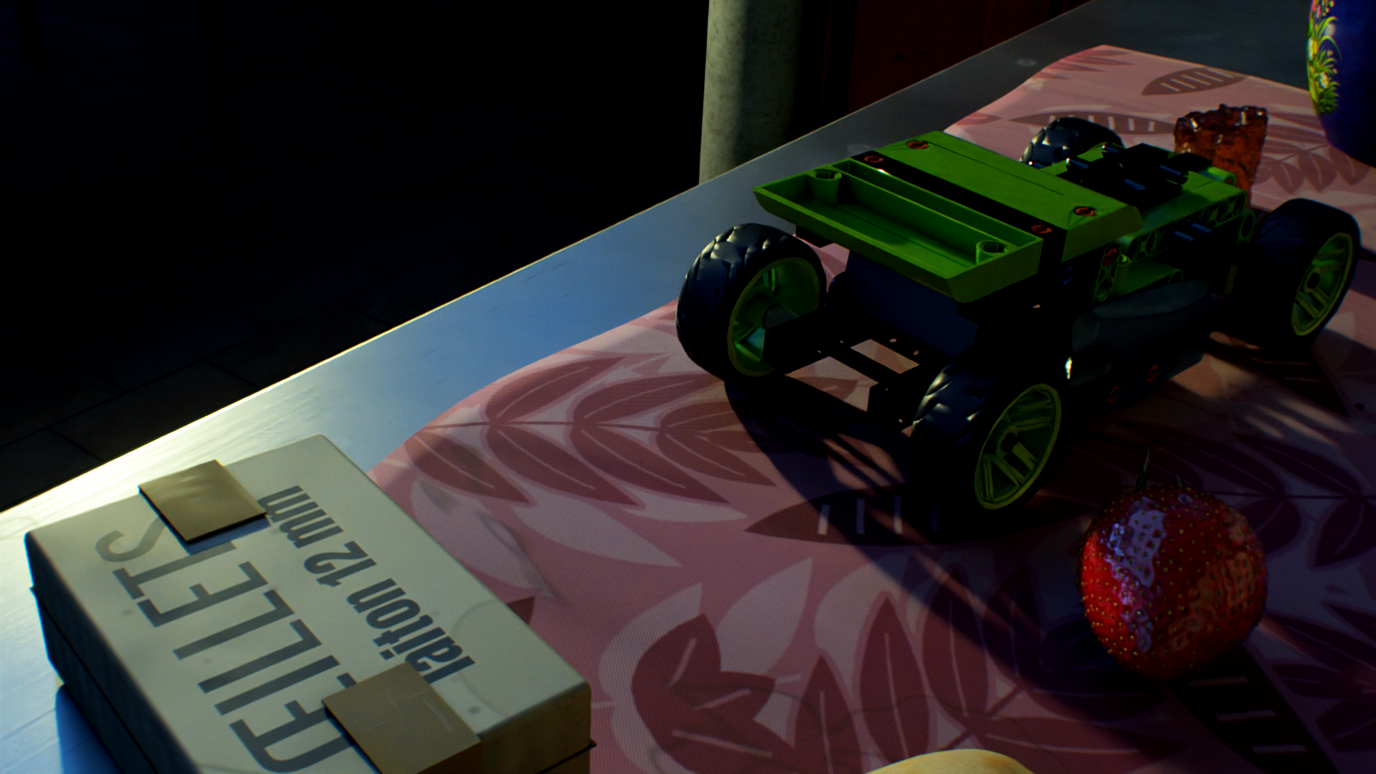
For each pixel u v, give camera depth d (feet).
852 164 1.435
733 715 1.093
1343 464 1.436
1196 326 1.499
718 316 1.414
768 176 1.998
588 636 1.161
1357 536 1.332
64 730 1.049
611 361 1.533
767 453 1.401
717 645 1.160
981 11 4.388
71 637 1.009
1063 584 1.250
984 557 1.277
